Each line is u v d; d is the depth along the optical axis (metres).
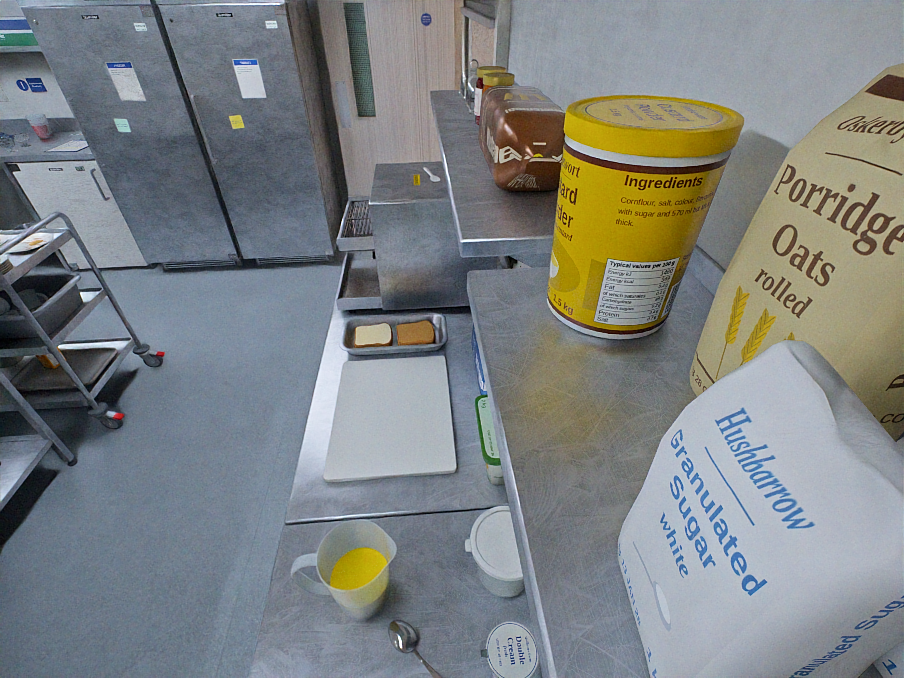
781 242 0.272
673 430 0.203
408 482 1.000
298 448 2.188
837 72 0.340
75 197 3.205
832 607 0.128
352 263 1.741
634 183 0.339
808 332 0.255
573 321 0.441
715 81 0.478
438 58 3.274
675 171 0.329
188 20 2.544
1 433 2.281
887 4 0.301
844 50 0.333
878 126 0.226
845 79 0.334
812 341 0.252
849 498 0.134
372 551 0.813
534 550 0.274
